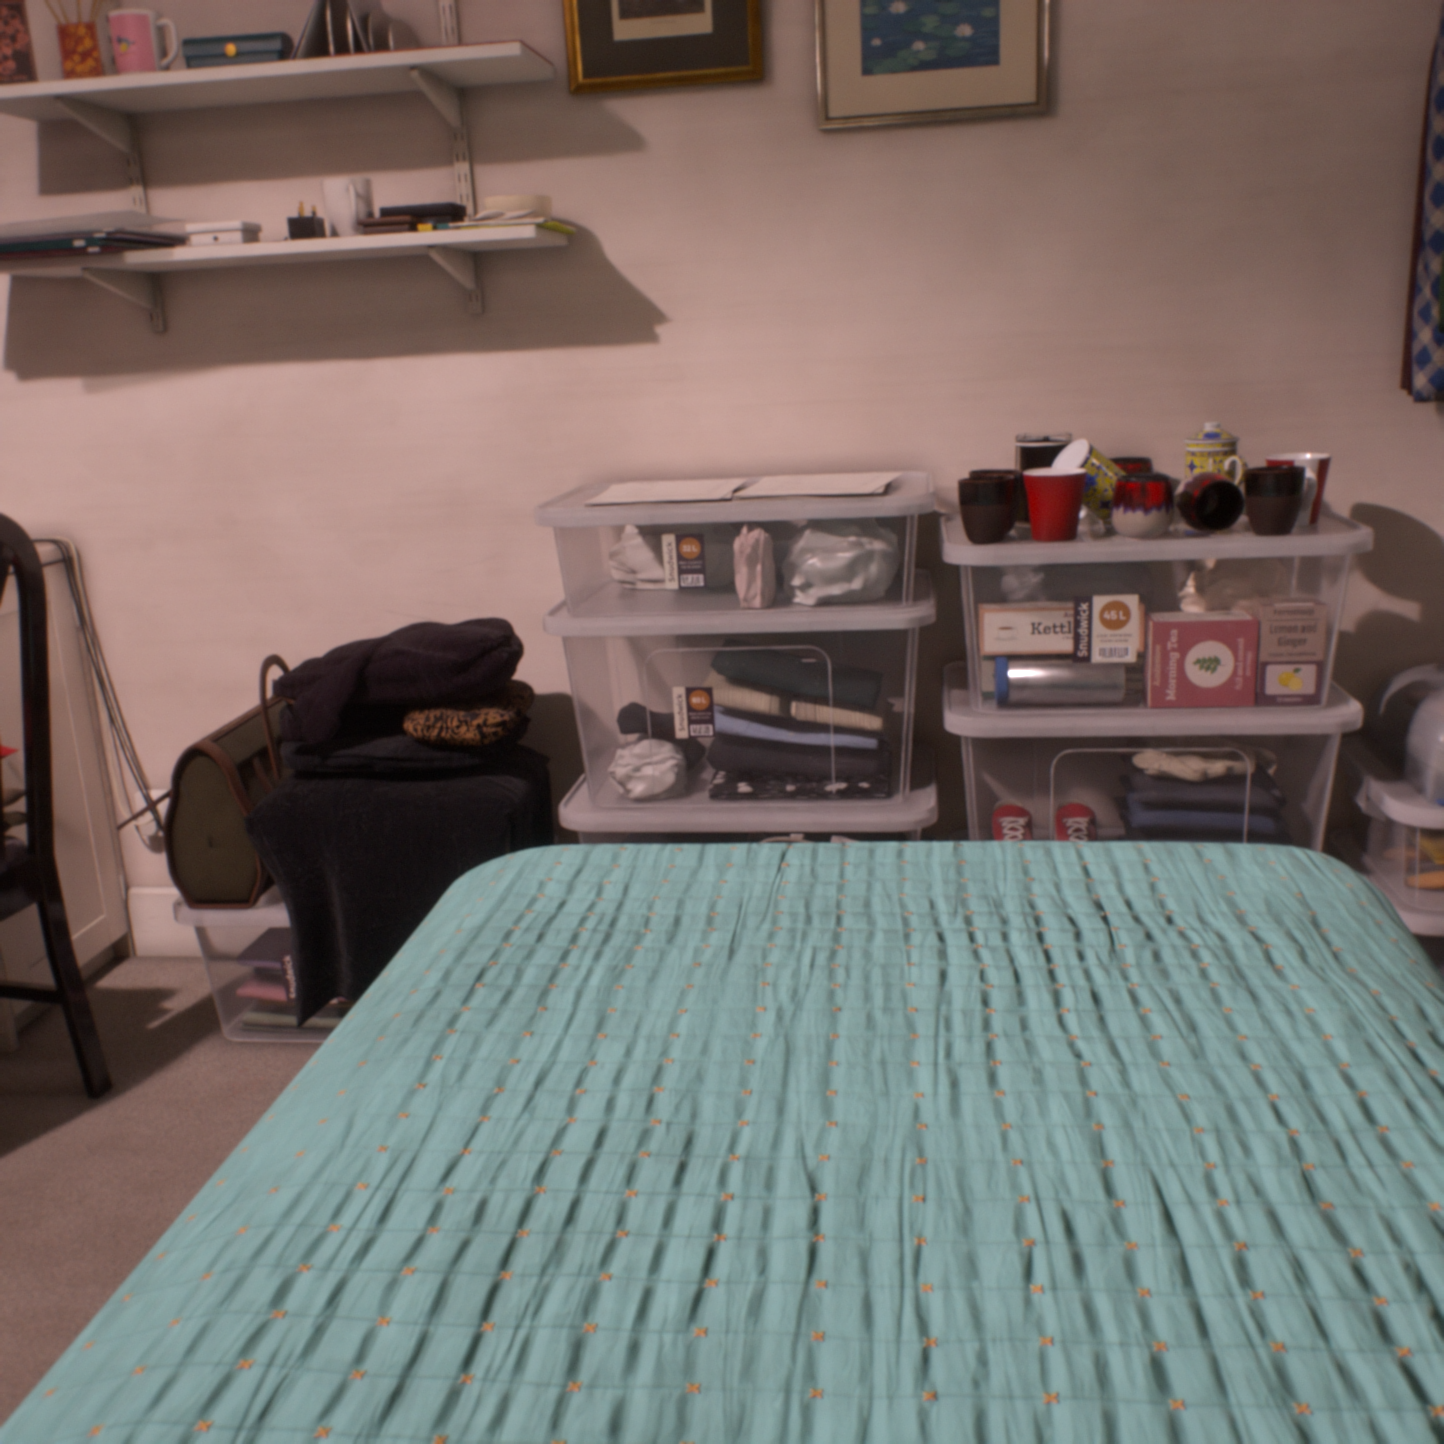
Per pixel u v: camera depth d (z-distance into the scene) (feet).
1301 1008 3.703
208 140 7.875
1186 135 7.209
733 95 7.448
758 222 7.598
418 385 8.077
